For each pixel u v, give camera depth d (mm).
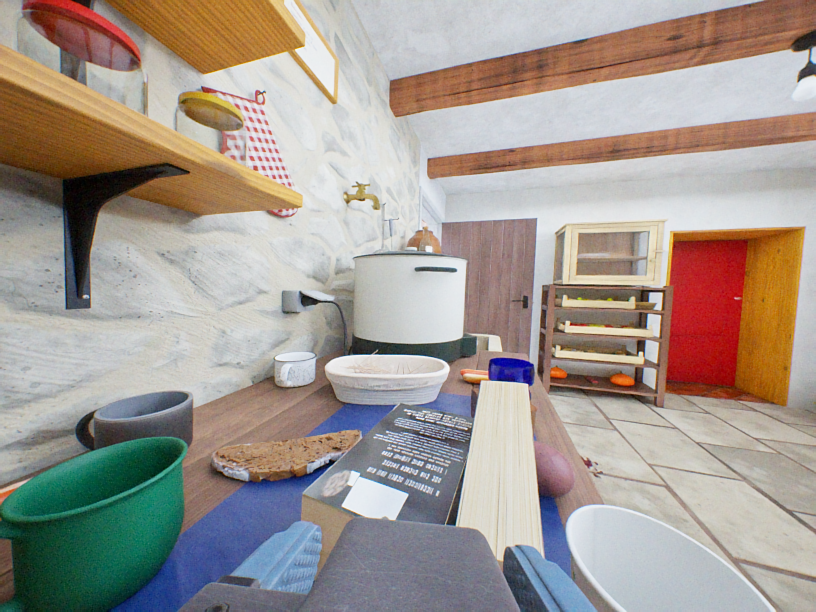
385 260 741
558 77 1090
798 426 1839
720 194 2221
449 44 1088
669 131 1621
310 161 767
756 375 2385
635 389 2192
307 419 456
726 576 140
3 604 164
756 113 1466
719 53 969
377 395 508
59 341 335
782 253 2221
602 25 998
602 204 2460
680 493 1202
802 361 2114
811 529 1035
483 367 778
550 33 1033
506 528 159
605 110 1466
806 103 1382
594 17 969
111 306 379
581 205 2508
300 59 689
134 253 401
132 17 380
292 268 719
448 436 279
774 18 894
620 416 1934
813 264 2077
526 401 261
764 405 2176
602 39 1032
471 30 1027
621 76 1080
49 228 323
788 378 2139
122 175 307
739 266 2546
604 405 2115
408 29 1028
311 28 726
